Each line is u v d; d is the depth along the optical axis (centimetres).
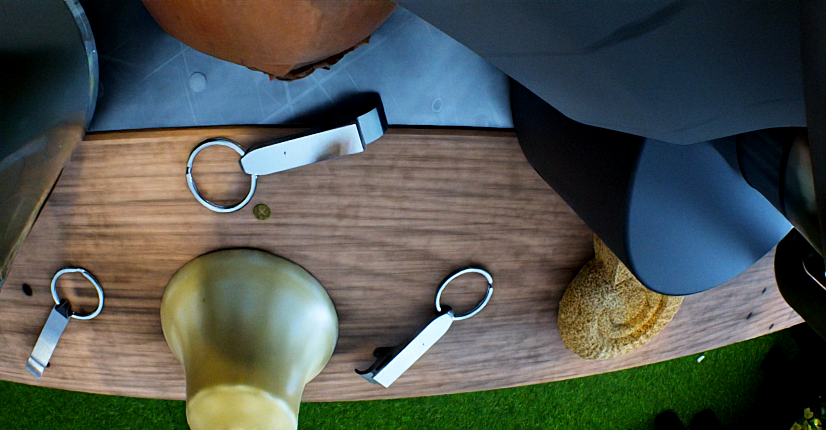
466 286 23.1
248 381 17.3
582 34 6.8
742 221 14.1
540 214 21.7
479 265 22.6
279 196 19.5
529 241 22.4
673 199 12.9
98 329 21.4
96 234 19.0
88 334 21.5
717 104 7.5
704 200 13.2
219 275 19.7
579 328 22.6
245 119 17.7
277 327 19.6
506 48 8.4
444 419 175.2
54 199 17.8
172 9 9.5
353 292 22.3
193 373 18.0
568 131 15.1
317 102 17.9
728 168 12.9
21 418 151.1
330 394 25.5
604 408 193.0
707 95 7.4
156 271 20.3
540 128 16.9
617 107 8.8
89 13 14.7
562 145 15.6
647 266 13.9
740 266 15.1
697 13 5.8
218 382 17.1
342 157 19.1
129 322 21.5
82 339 21.6
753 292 28.0
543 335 25.6
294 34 10.1
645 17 6.2
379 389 25.8
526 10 6.7
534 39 7.5
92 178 17.7
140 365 22.9
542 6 6.4
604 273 21.8
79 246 19.1
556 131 15.8
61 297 20.2
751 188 13.5
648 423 209.6
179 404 153.1
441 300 23.3
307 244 20.7
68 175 17.5
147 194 18.5
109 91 16.2
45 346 20.5
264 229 20.1
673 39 6.4
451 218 21.1
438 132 19.2
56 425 154.4
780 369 194.1
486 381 26.8
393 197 20.2
